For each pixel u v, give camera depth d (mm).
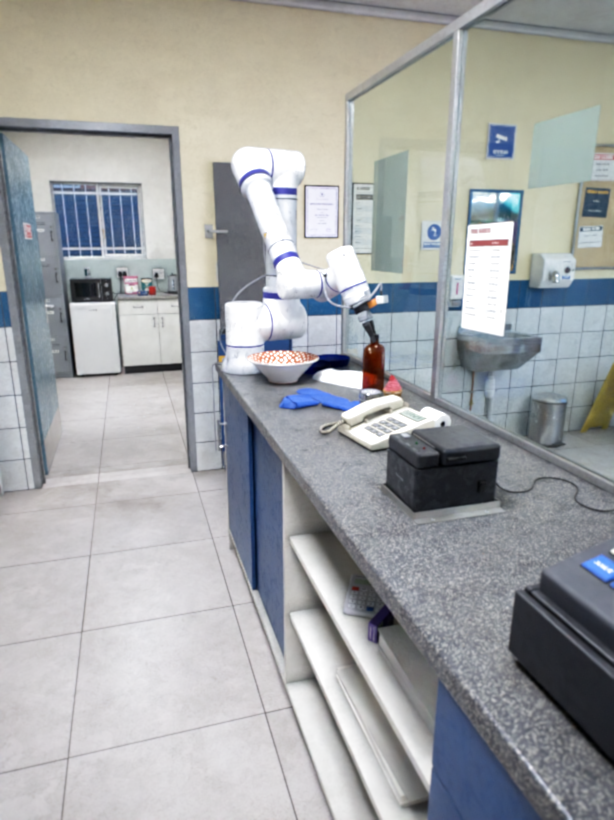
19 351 3325
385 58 3467
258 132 3377
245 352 2337
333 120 3478
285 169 2225
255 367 2367
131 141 6477
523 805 611
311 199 3559
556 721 641
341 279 1947
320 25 3316
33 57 2972
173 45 3135
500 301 1553
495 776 659
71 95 3064
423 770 932
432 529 1073
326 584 1442
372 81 2176
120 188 6669
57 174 6359
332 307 3794
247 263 3488
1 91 2972
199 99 3242
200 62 3194
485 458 1122
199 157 3323
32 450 3495
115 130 3161
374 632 1221
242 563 2510
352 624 1290
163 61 3142
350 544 1046
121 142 6451
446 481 1110
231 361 2353
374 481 1291
